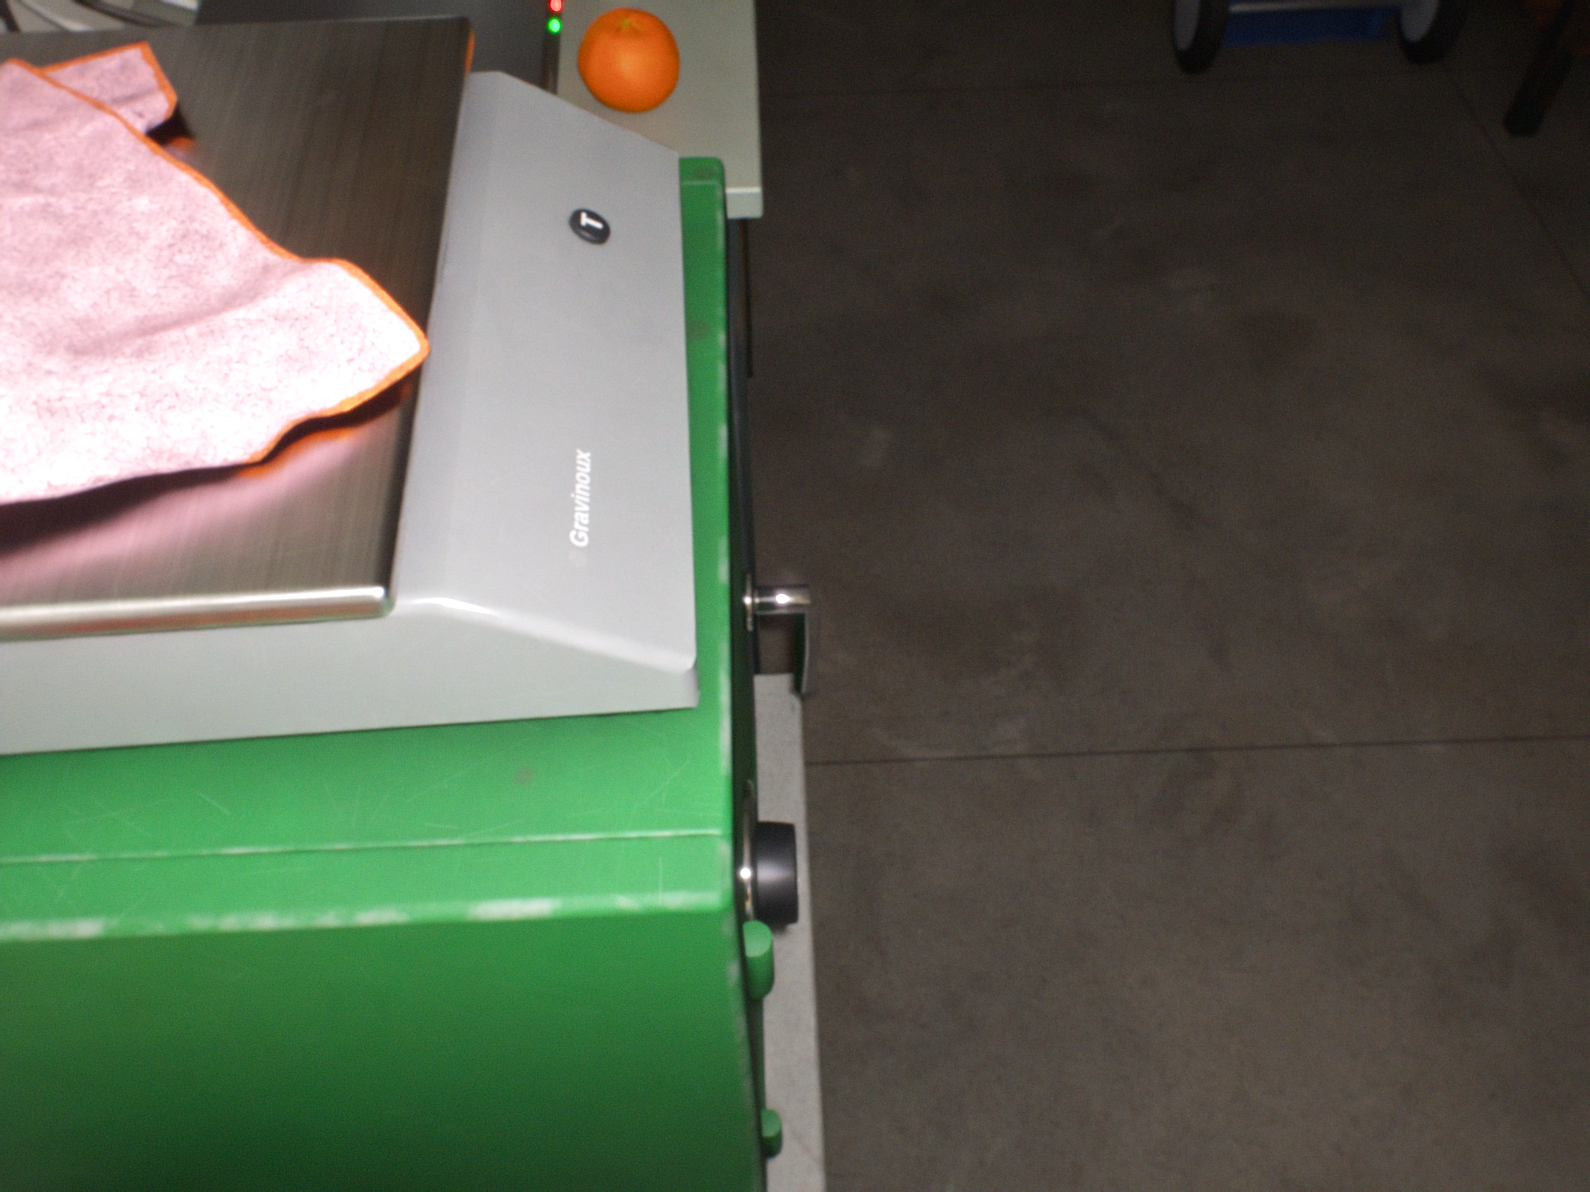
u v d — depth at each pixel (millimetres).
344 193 485
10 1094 546
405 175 491
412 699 432
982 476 1675
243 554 379
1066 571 1578
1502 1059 1219
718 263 622
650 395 498
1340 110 2162
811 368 1803
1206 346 1819
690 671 433
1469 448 1693
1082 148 2110
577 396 476
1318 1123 1186
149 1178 662
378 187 487
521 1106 591
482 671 422
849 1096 1204
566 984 472
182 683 415
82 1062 518
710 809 443
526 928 430
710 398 565
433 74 533
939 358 1812
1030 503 1646
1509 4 2352
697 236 634
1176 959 1280
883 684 1481
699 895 424
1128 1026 1240
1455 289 1884
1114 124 2149
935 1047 1230
